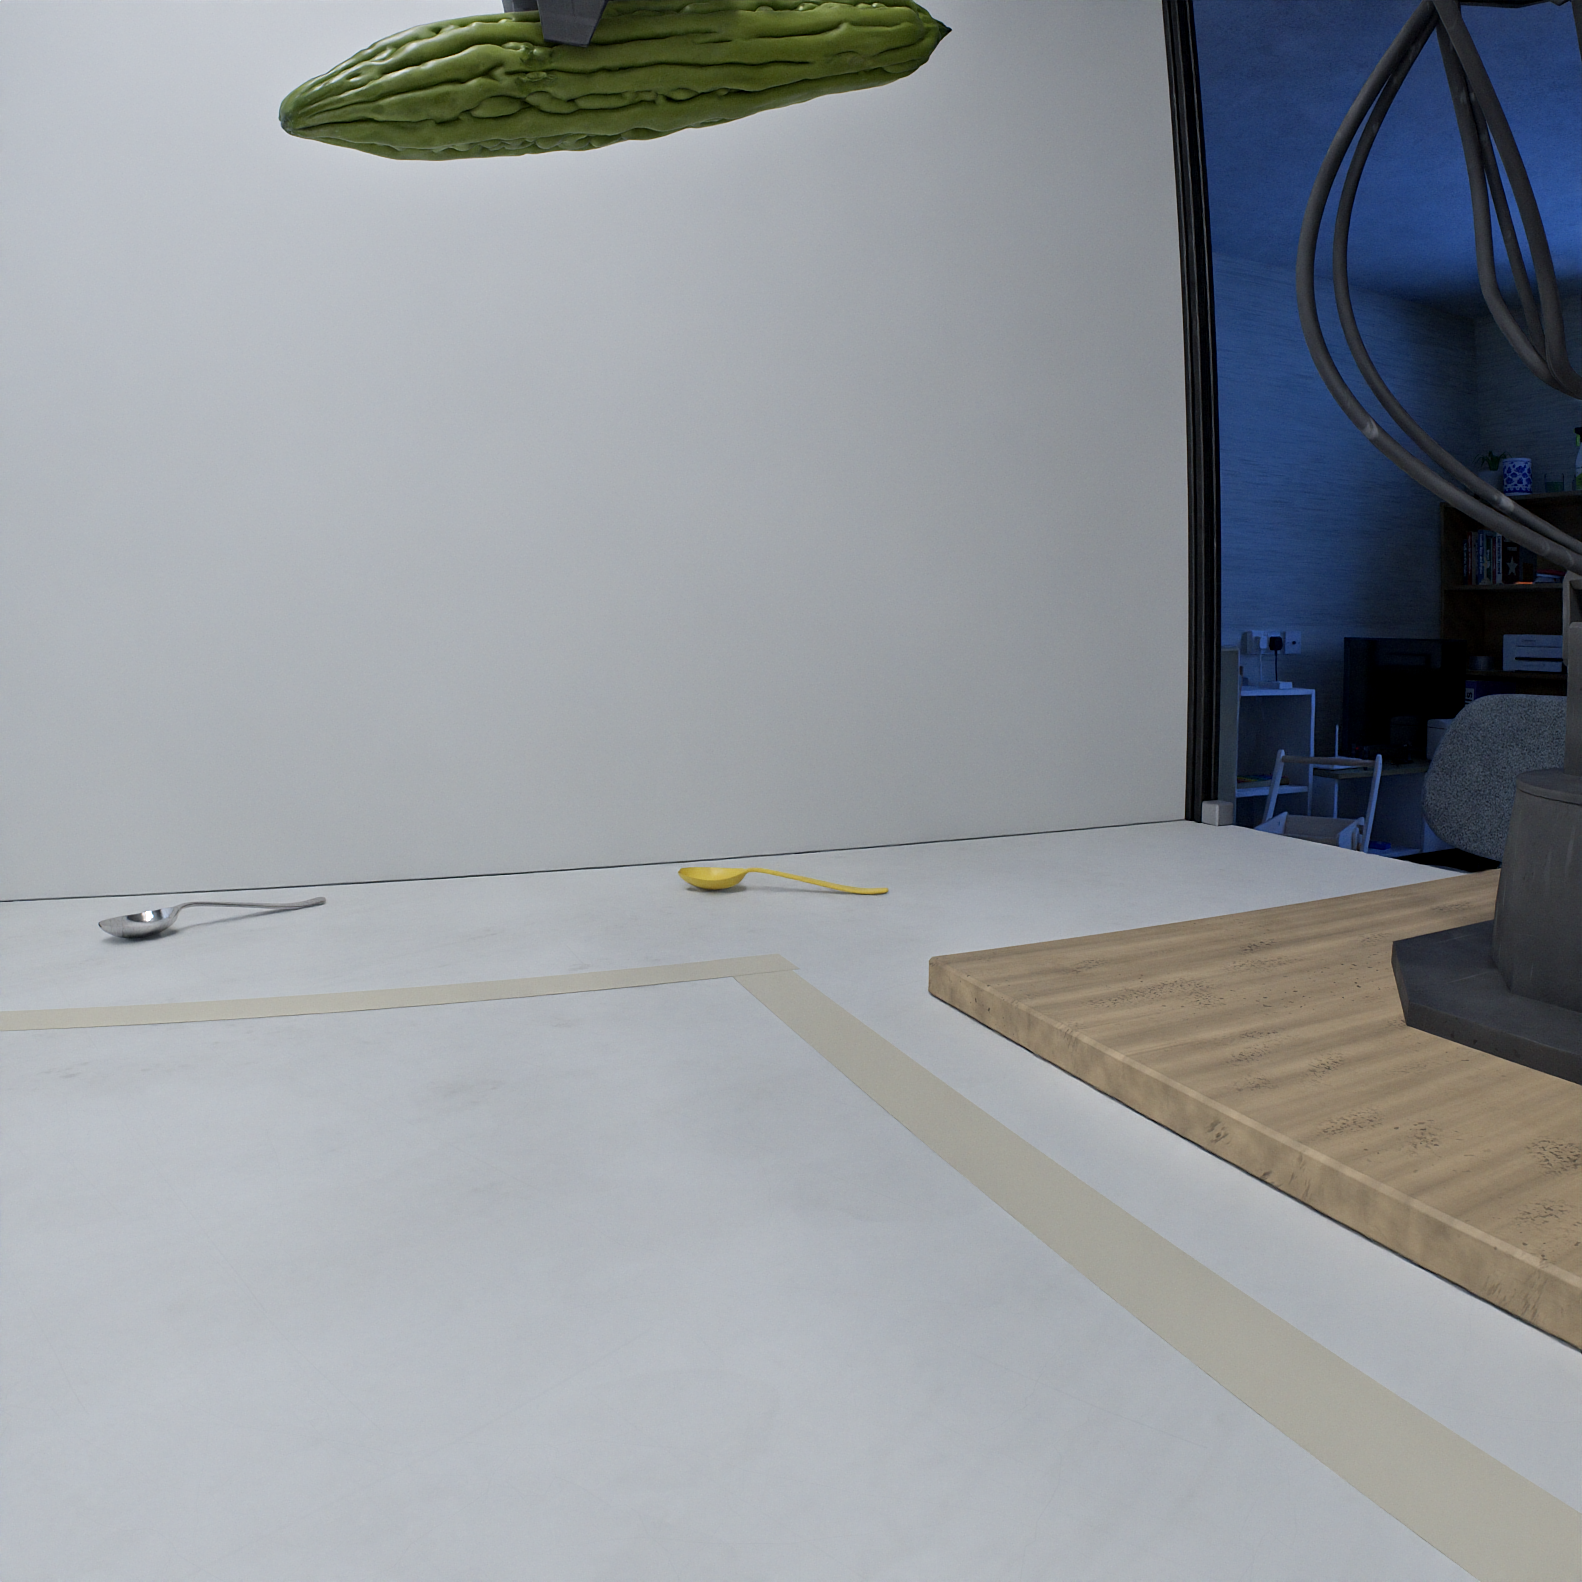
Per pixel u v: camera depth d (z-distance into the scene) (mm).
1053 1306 247
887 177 797
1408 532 4486
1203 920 537
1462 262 3854
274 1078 379
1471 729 2274
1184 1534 169
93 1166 297
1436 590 4574
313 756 690
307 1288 247
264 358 656
